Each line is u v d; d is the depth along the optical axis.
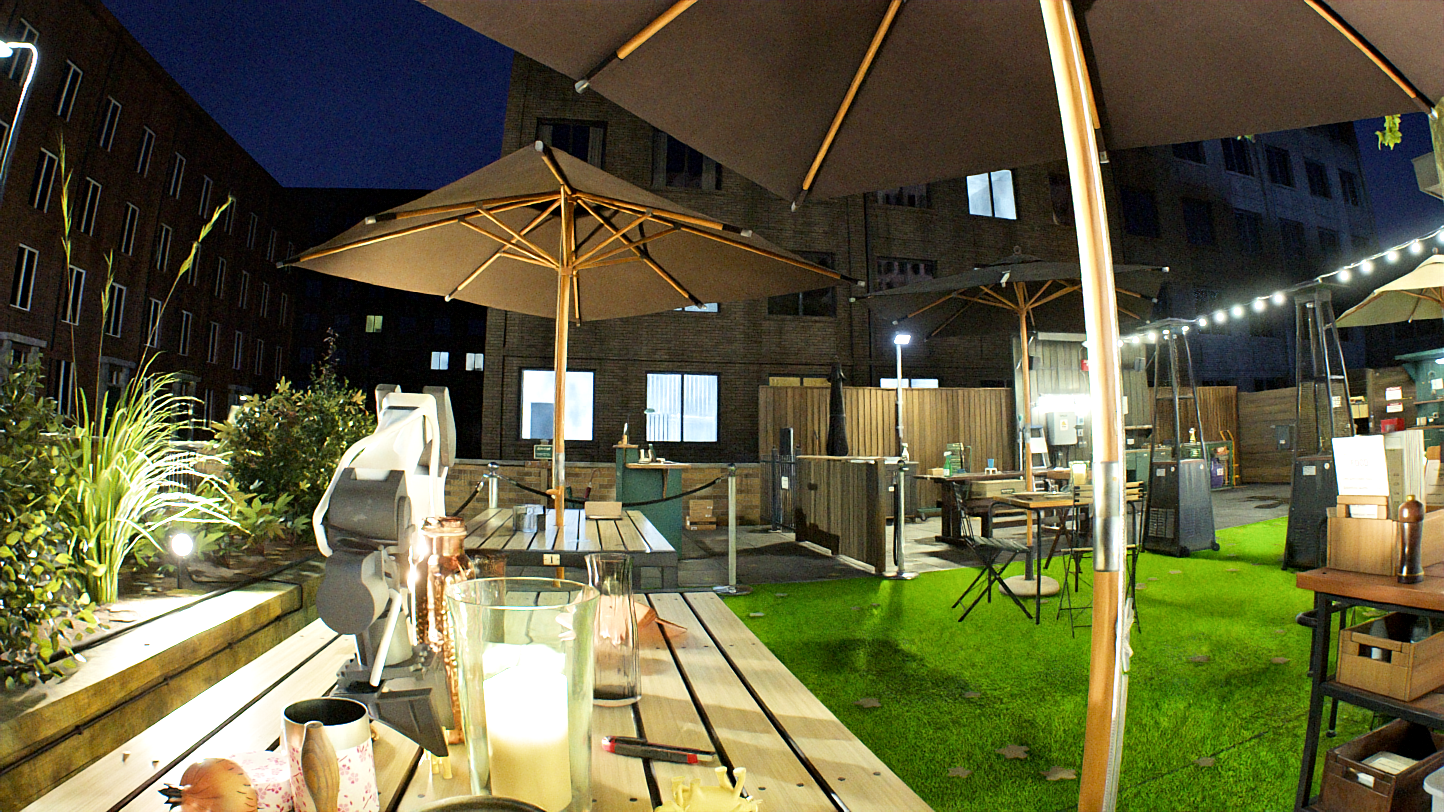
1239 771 1.661
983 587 5.029
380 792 0.547
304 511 2.544
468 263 3.531
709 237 3.366
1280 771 1.577
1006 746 2.188
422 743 0.586
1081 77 0.894
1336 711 1.694
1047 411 11.117
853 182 2.204
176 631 1.130
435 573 0.715
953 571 5.823
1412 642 1.061
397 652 0.608
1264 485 11.279
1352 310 4.872
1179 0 1.357
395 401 0.799
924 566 6.113
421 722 0.588
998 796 1.817
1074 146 0.931
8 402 0.851
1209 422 12.148
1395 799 0.909
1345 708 1.868
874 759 0.694
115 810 0.382
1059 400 11.212
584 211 3.474
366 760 0.505
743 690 0.943
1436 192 6.897
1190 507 5.550
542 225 3.455
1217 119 1.613
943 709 2.623
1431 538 1.092
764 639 3.823
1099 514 0.851
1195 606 3.738
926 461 10.622
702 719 0.857
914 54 1.710
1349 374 13.043
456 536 0.742
